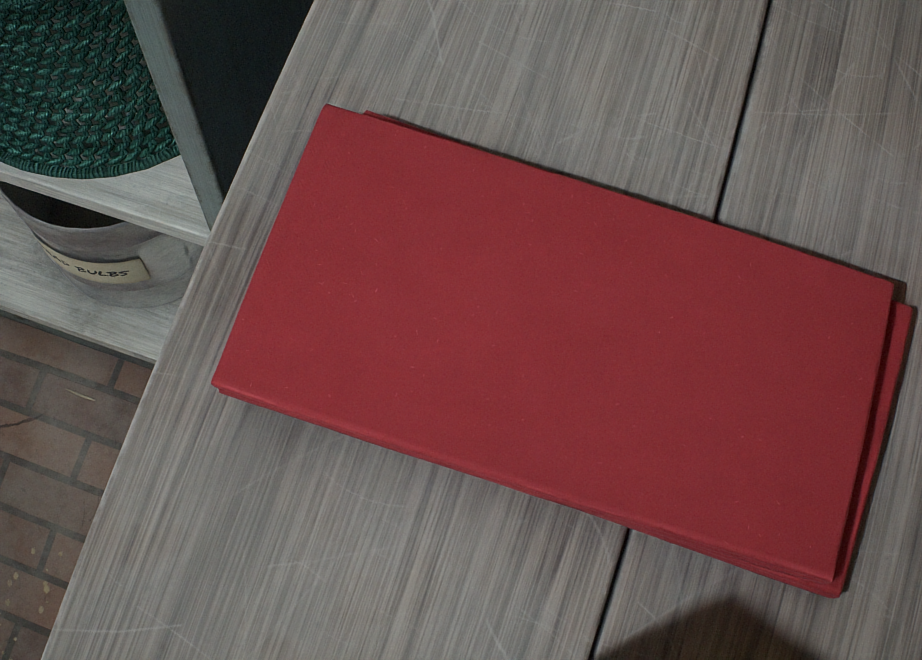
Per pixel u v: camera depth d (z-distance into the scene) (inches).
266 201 16.29
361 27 17.22
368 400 14.65
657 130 16.85
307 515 14.95
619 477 14.45
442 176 15.64
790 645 14.61
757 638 14.63
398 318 14.98
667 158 16.71
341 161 15.65
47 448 48.94
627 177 16.59
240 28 24.92
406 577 14.75
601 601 14.75
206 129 24.95
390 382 14.72
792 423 14.73
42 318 45.81
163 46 21.66
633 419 14.68
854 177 16.74
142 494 14.95
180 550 14.74
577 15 17.42
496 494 15.12
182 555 14.73
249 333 14.83
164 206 31.20
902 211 16.60
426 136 15.83
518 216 15.49
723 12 17.54
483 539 14.93
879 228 16.50
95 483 48.56
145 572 14.64
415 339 14.90
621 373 14.86
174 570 14.66
